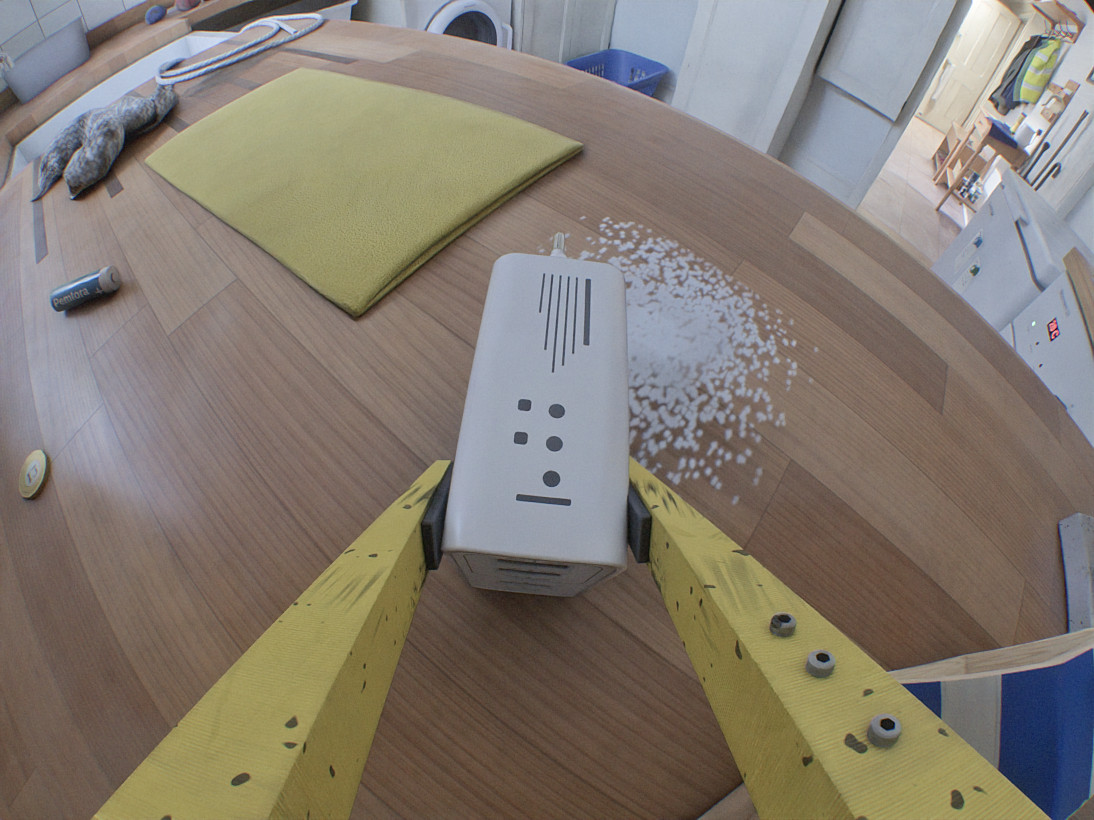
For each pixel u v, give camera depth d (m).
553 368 0.085
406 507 0.072
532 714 0.107
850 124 1.567
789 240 0.208
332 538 0.125
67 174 0.190
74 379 0.141
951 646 0.114
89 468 0.124
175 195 0.204
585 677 0.112
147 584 0.109
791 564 0.130
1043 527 0.138
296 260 0.174
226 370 0.149
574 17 1.712
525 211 0.198
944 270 1.024
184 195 0.204
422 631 0.115
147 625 0.103
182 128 0.251
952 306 0.206
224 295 0.166
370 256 0.172
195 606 0.109
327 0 1.119
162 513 0.121
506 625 0.118
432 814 0.090
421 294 0.170
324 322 0.162
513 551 0.069
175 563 0.114
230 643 0.106
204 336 0.156
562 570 0.080
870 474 0.147
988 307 0.674
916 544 0.134
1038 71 1.168
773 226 0.213
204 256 0.178
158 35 0.549
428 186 0.197
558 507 0.073
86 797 0.067
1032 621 0.116
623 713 0.108
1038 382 0.188
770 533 0.135
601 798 0.096
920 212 2.071
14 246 0.190
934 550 0.133
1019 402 0.176
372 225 0.181
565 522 0.072
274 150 0.217
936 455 0.153
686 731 0.105
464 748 0.101
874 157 1.585
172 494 0.125
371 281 0.166
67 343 0.150
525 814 0.092
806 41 1.134
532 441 0.078
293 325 0.160
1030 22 1.414
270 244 0.179
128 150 0.242
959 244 0.971
